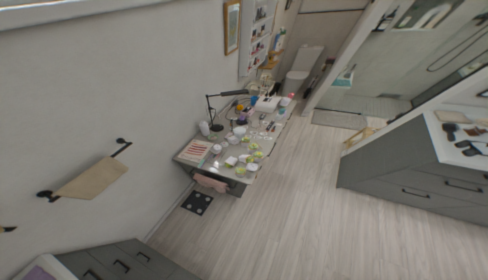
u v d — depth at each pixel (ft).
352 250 3.737
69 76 1.287
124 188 2.517
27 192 1.423
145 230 3.944
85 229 2.229
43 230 1.718
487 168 2.186
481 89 2.551
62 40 1.156
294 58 7.978
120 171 1.973
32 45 1.050
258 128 3.745
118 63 1.556
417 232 3.853
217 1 2.294
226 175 2.907
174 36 1.956
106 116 1.708
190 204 4.884
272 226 4.276
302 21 6.565
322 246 3.851
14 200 1.370
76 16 1.126
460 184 2.712
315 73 8.240
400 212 4.198
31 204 1.497
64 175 1.628
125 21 1.436
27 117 1.193
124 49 1.541
